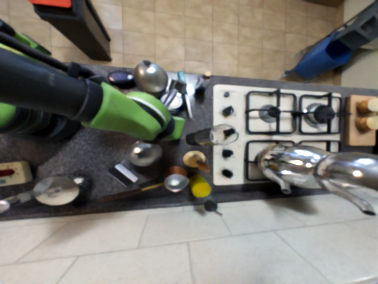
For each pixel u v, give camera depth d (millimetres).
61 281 165
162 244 226
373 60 1262
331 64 1124
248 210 336
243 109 422
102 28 1027
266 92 416
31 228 267
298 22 1472
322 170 234
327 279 168
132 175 368
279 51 1445
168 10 1236
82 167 357
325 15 1528
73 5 702
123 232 255
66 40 1108
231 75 1362
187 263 190
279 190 446
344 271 178
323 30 1531
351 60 1418
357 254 204
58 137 324
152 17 1215
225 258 198
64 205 343
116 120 79
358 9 1362
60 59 1105
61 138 339
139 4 1192
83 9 751
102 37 1025
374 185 180
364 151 522
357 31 952
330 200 392
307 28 1494
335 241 231
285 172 299
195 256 201
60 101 59
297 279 167
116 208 328
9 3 1035
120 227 270
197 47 1293
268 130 440
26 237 242
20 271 178
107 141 365
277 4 1422
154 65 286
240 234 250
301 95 441
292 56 1474
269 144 442
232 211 332
